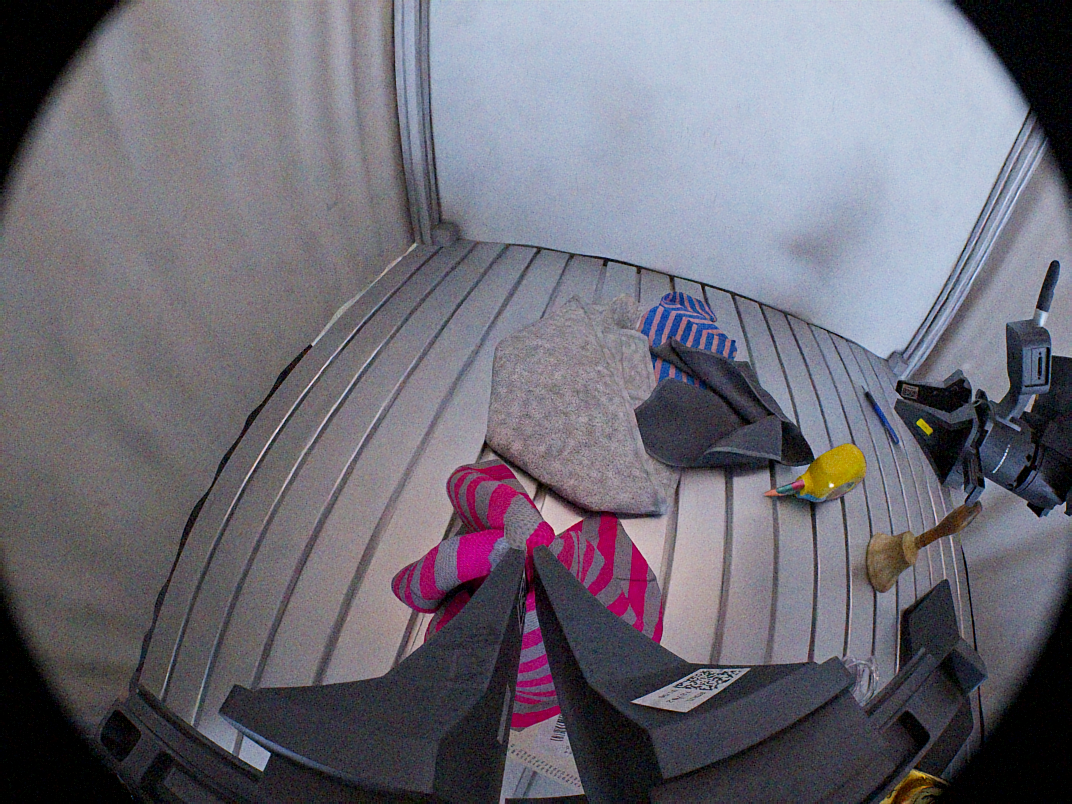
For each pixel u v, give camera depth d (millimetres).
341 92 269
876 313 412
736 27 186
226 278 245
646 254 540
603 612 54
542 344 344
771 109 270
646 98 338
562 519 273
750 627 197
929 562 173
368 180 414
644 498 260
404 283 517
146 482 161
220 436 273
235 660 139
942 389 123
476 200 542
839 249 371
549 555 79
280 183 262
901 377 424
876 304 401
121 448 130
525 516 98
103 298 91
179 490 209
